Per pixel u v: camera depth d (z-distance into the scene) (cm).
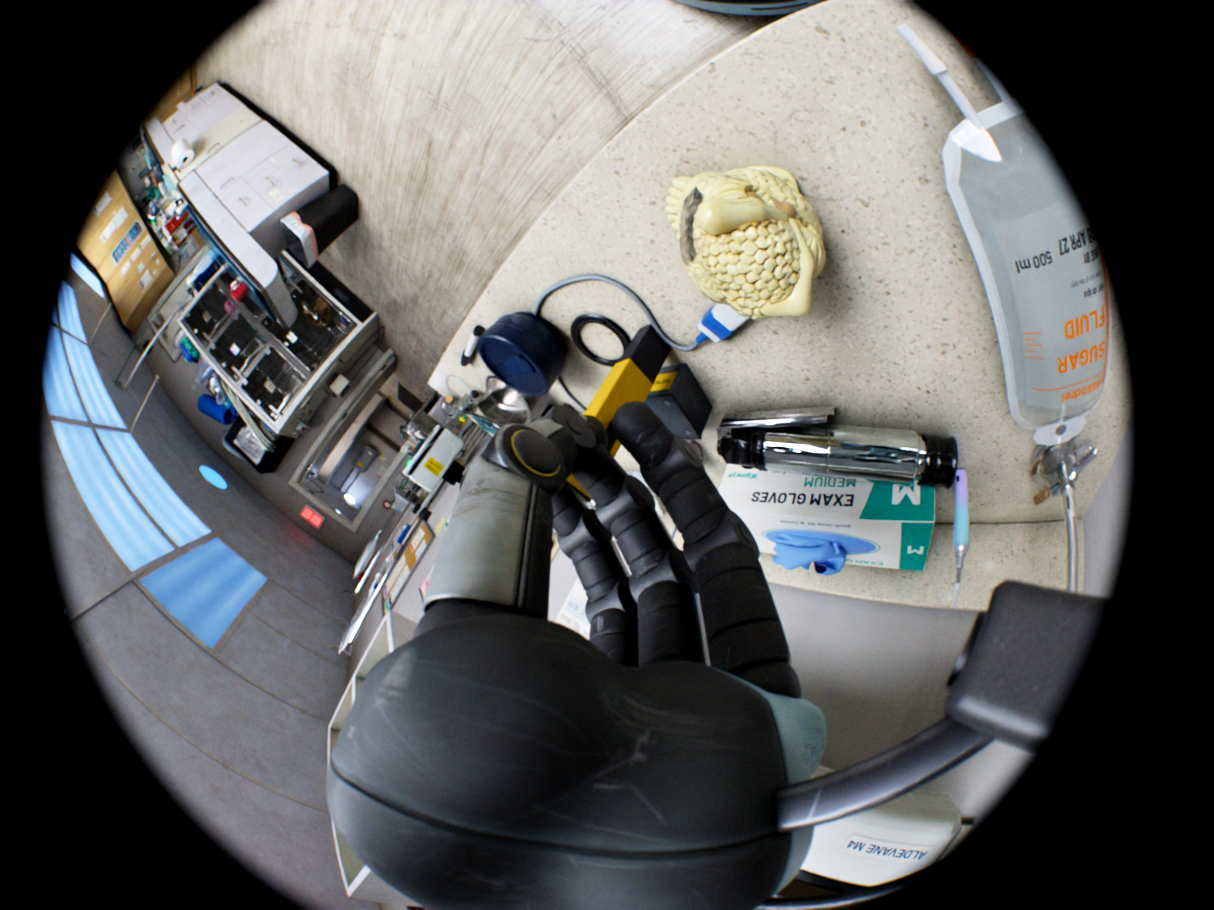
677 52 42.6
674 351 27.4
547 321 32.6
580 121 74.1
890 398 17.8
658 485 13.5
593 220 19.9
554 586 70.1
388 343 352.7
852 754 15.4
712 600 9.3
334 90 66.5
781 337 20.2
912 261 10.1
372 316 286.0
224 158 61.5
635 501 14.1
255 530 194.8
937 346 12.4
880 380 17.4
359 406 380.9
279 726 61.3
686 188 12.8
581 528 15.6
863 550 24.2
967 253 7.1
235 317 190.6
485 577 6.3
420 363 352.5
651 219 17.9
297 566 211.7
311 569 229.5
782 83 7.0
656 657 9.4
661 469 13.3
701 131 11.5
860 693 20.0
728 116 10.0
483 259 156.2
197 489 145.3
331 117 84.1
